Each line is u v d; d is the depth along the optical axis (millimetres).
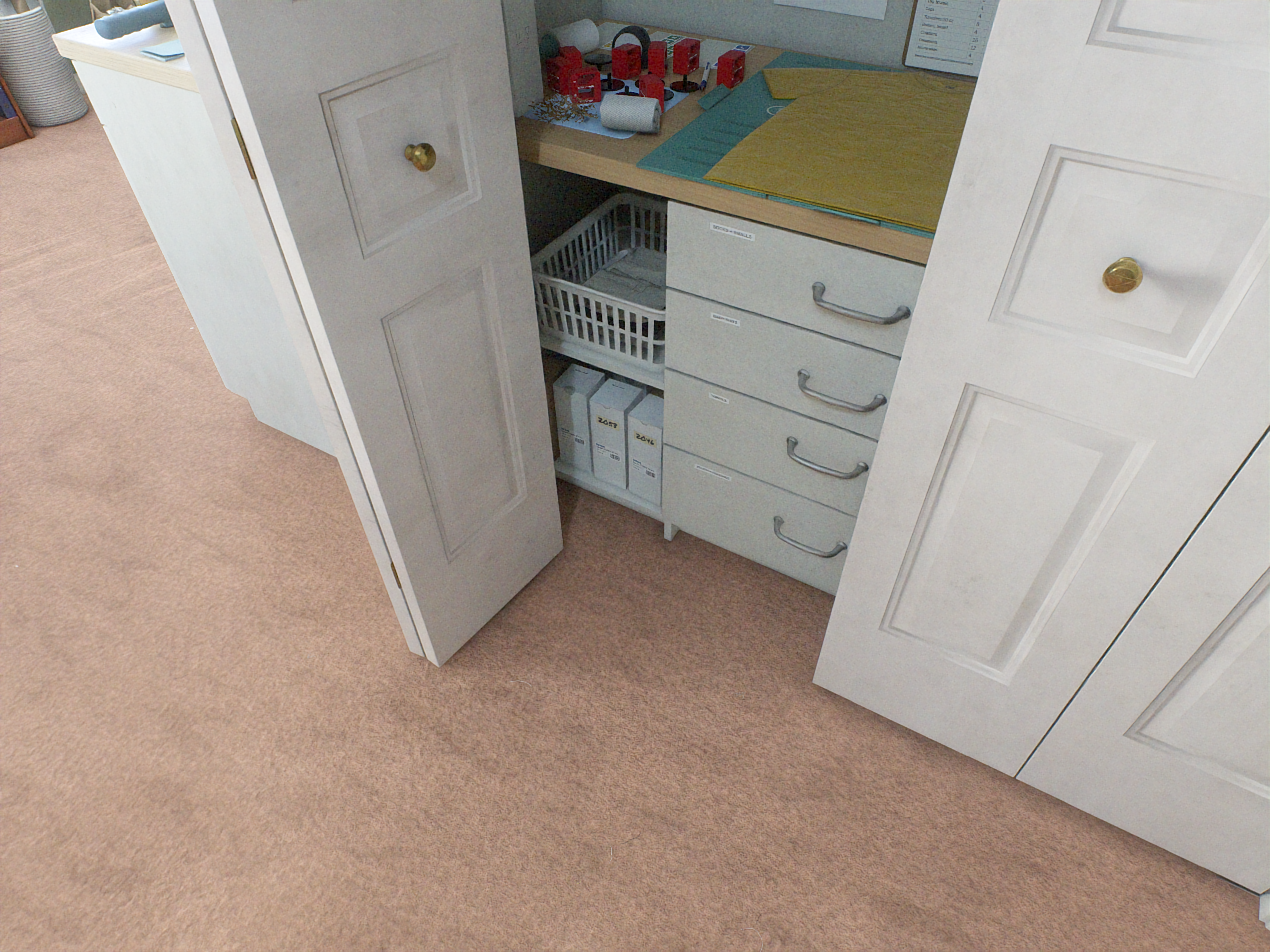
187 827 1358
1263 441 832
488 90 1053
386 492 1218
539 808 1378
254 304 1741
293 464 1986
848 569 1277
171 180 1604
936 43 1433
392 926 1249
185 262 1781
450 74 1002
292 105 846
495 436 1389
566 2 1615
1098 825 1354
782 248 1174
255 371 1937
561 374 1765
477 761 1439
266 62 806
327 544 1802
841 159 1188
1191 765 1163
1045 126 756
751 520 1588
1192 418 854
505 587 1629
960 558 1146
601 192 1986
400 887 1289
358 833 1350
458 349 1219
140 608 1680
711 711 1506
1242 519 895
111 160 3256
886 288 1130
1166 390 850
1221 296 776
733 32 1613
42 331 2399
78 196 3029
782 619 1653
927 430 1036
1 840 1344
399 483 1234
